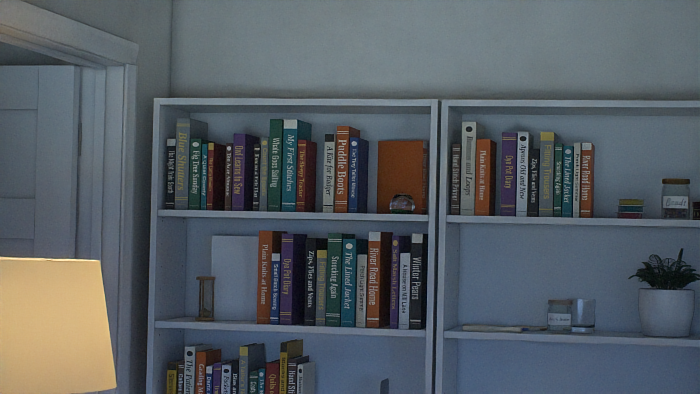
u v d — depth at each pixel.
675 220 4.198
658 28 4.542
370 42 4.710
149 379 4.472
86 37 4.110
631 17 4.558
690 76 4.519
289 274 4.433
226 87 4.796
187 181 4.503
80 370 3.081
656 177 4.483
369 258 4.400
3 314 3.037
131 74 4.452
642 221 4.215
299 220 4.688
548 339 4.256
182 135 4.510
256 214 4.430
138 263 4.574
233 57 4.794
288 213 4.411
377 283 4.393
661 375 4.464
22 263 3.057
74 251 4.429
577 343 4.513
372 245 4.399
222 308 4.594
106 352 3.165
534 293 4.542
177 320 4.538
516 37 4.623
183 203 4.504
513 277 4.556
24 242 4.442
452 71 4.658
